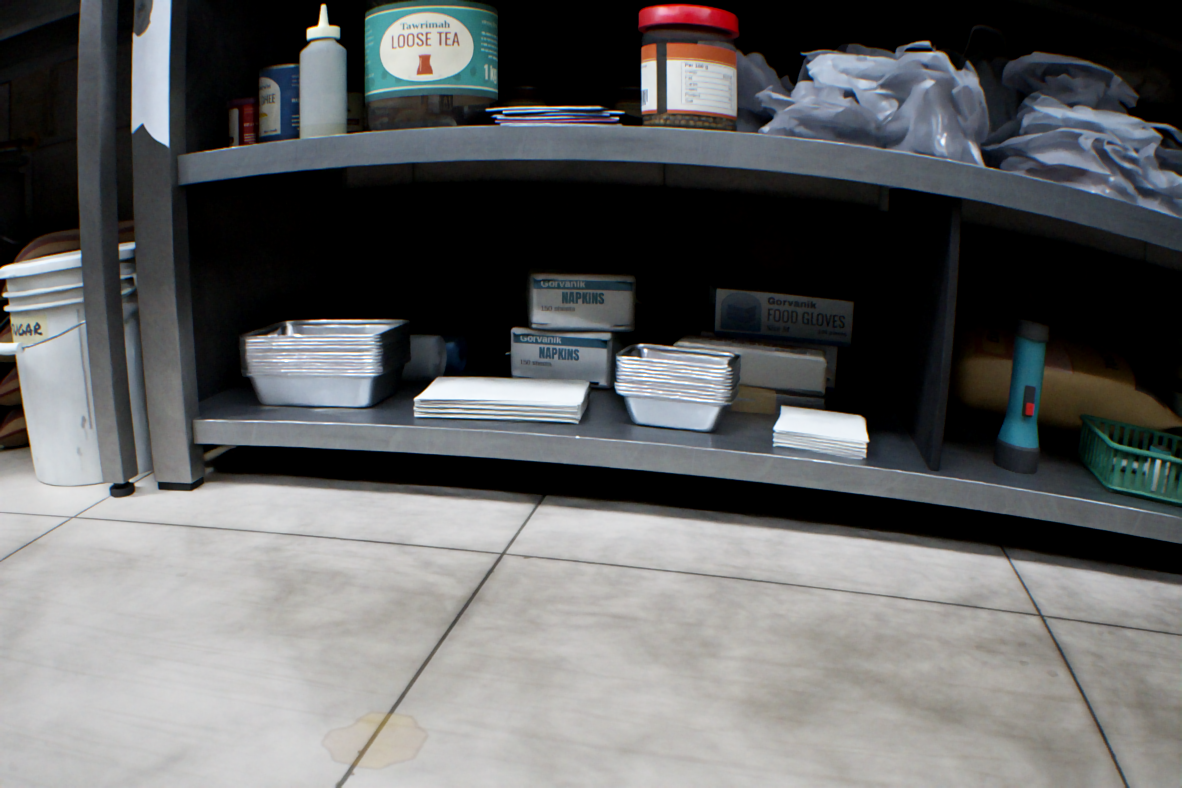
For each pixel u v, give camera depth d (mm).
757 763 659
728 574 969
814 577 964
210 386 1332
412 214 1540
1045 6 1081
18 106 1607
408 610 892
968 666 783
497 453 1114
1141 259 1232
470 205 1508
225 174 1038
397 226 1556
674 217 1431
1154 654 794
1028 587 945
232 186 1208
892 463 1017
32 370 1206
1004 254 1292
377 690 757
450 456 1359
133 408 1272
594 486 1231
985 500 973
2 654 808
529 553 1020
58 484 1286
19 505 1218
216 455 1398
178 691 752
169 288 1110
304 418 1180
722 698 743
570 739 693
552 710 730
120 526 1119
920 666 785
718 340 1265
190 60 1085
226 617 880
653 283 1491
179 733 695
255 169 1027
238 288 1358
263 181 1288
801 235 1386
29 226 1723
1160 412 1063
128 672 780
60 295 1144
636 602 907
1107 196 774
